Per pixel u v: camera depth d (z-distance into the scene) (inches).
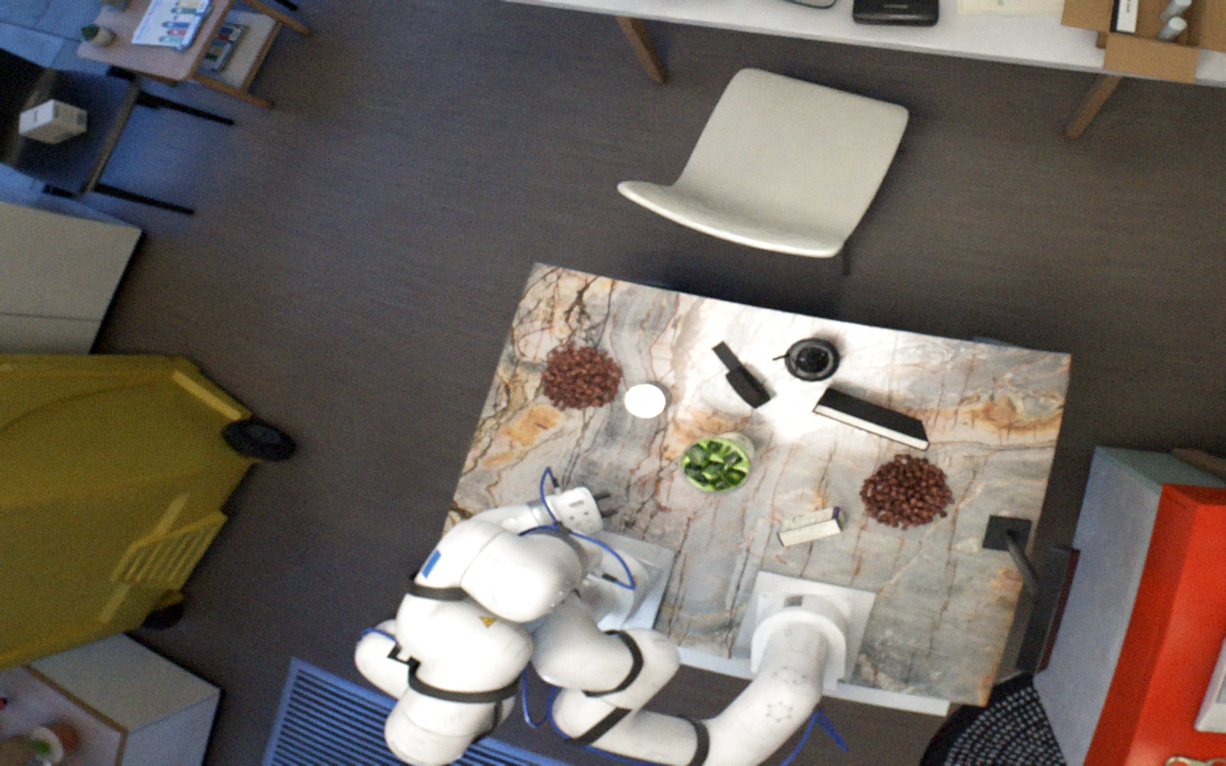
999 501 37.30
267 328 81.26
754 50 91.91
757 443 41.16
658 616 36.01
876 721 51.60
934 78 86.59
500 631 20.60
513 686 19.61
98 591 50.56
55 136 78.26
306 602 63.01
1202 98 80.13
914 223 78.29
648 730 23.66
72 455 50.31
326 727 54.52
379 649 22.41
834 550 37.10
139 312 84.19
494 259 82.63
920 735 50.22
